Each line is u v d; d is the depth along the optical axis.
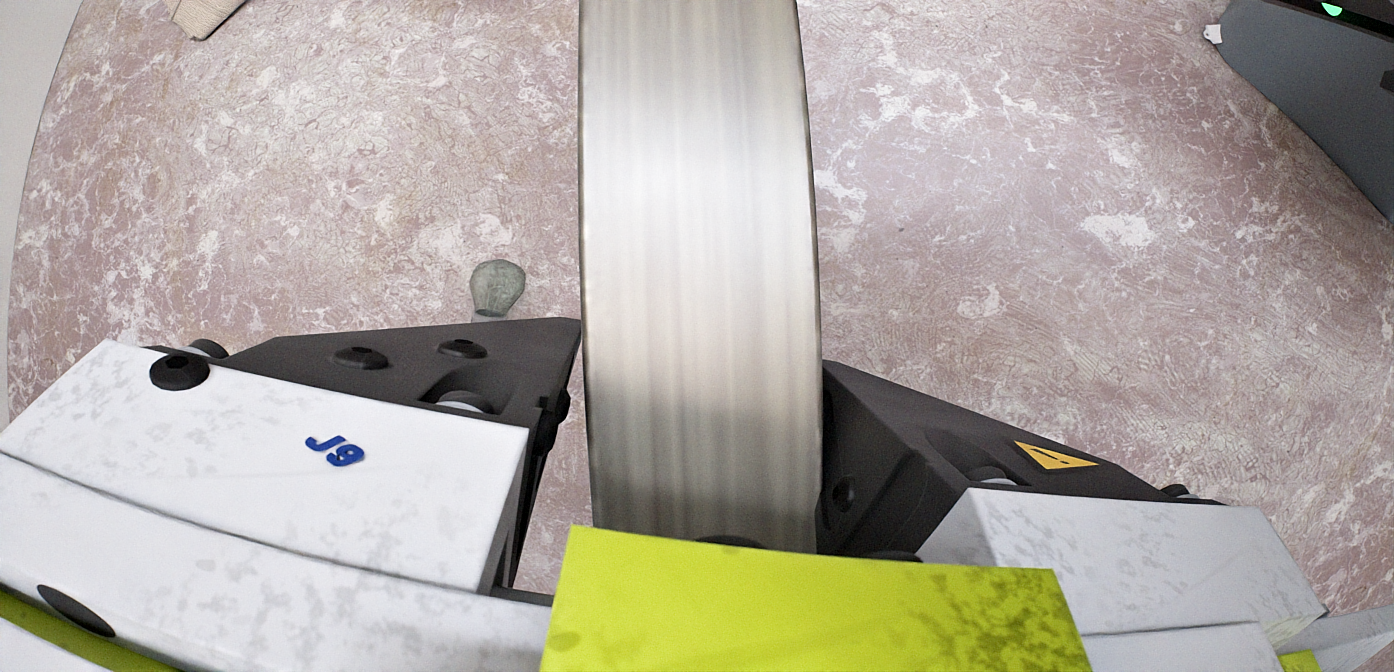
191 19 0.355
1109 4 0.306
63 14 0.362
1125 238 0.319
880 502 0.084
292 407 0.056
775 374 0.104
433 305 0.360
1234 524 0.063
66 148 0.384
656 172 0.103
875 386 0.111
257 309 0.373
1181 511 0.064
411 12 0.347
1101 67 0.311
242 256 0.371
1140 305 0.321
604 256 0.103
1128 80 0.310
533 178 0.348
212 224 0.372
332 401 0.058
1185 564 0.056
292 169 0.362
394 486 0.050
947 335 0.334
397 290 0.361
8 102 0.347
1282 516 0.319
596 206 0.103
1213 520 0.063
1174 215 0.314
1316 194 0.300
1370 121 0.234
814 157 0.333
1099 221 0.320
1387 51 0.181
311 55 0.355
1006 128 0.321
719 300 0.104
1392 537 0.307
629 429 0.104
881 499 0.084
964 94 0.322
